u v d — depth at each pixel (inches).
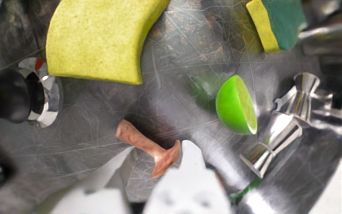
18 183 2.40
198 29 3.61
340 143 4.60
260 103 5.06
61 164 3.05
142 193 4.29
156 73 3.56
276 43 3.67
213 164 4.96
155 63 3.48
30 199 2.66
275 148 4.03
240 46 4.18
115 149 3.62
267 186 6.64
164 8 2.85
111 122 3.43
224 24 3.82
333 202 3.26
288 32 3.53
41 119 2.22
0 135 1.99
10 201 2.27
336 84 7.51
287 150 7.34
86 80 2.96
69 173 3.20
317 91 5.99
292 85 5.79
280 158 7.18
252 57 4.44
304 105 4.41
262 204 5.78
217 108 3.46
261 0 3.04
